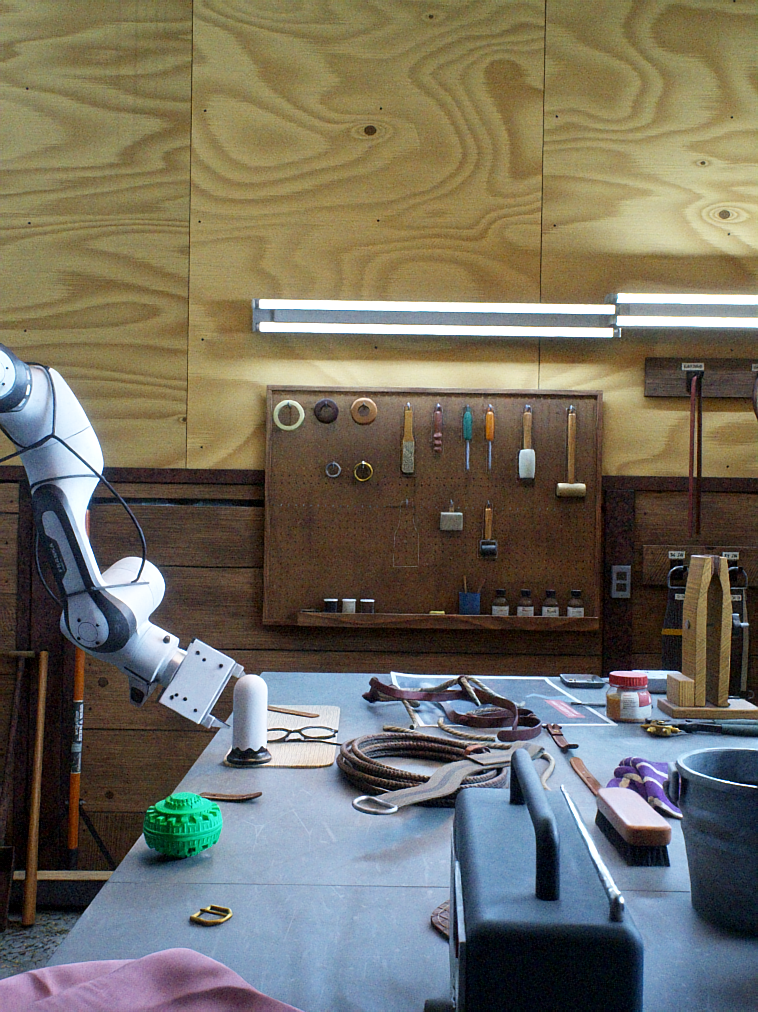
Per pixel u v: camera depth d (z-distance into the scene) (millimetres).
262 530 3334
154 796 3333
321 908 906
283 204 3336
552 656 3334
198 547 3333
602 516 3334
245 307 3335
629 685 1741
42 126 3336
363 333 3335
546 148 3336
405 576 3301
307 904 915
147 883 960
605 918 524
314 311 3238
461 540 3301
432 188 3336
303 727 1543
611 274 3335
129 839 3332
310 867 1010
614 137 3336
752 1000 750
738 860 861
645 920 893
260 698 1405
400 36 3336
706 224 3335
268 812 1191
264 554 3295
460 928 536
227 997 702
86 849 3332
